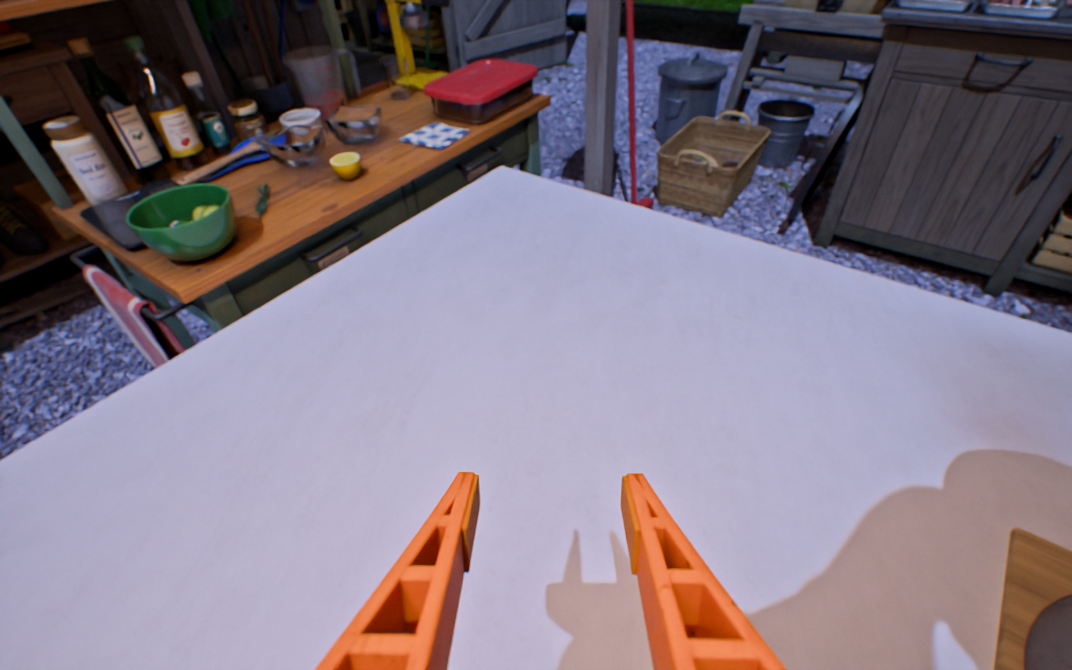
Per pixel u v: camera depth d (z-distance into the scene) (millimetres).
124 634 526
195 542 595
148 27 2219
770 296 865
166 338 1009
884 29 2192
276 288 998
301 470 659
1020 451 632
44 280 2334
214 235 849
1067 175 1657
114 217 981
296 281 1028
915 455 634
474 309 876
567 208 1107
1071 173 1649
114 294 945
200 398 756
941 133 1784
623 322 835
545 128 3353
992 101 1665
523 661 492
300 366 795
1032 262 1872
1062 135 1615
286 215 994
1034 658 453
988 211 1828
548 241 1017
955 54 1654
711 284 896
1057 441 640
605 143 2182
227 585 557
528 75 1324
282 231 951
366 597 542
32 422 1716
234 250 911
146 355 1122
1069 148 1622
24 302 2122
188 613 538
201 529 606
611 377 750
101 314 2143
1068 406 677
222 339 849
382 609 89
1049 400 685
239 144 1199
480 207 1127
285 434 702
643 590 104
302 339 840
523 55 4028
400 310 883
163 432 714
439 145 1187
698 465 638
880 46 2274
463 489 121
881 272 2113
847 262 2153
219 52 2555
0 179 2103
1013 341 766
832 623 504
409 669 77
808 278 896
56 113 1856
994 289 1947
